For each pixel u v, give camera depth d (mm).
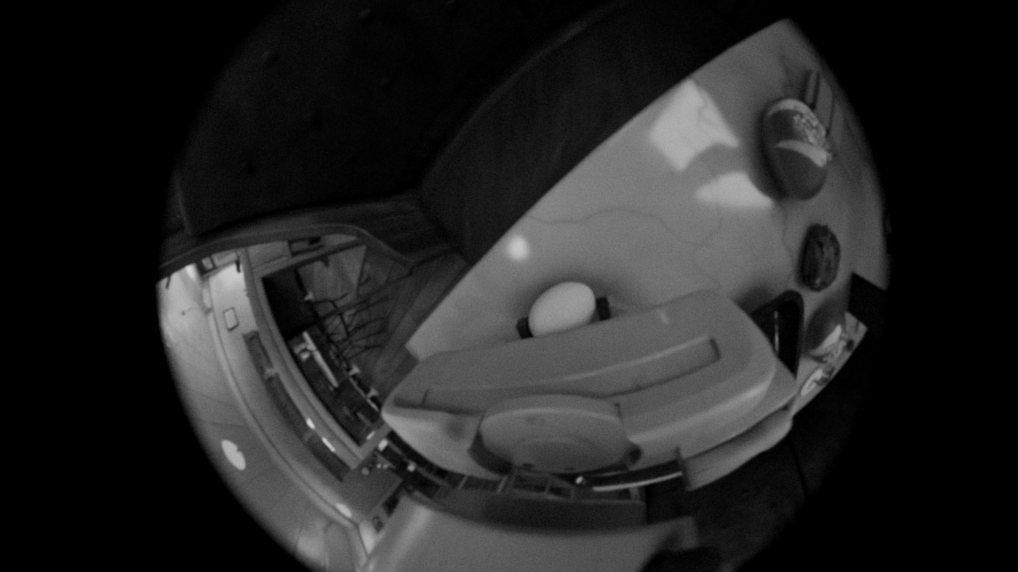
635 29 200
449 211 499
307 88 87
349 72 119
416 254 419
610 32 225
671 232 128
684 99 88
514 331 154
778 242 88
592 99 312
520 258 174
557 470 68
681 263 131
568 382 78
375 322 1756
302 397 220
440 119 401
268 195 138
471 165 441
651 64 233
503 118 381
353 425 2301
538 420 58
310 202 237
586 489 1823
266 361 2265
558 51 284
